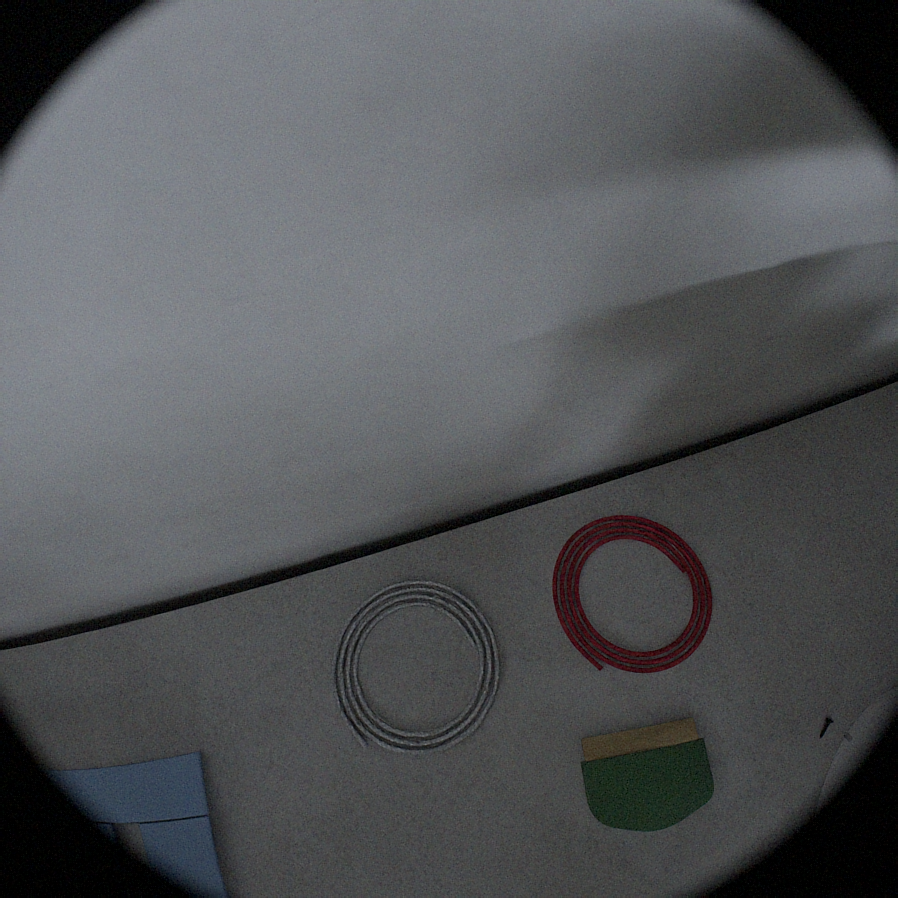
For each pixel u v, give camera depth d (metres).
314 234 0.149
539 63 0.123
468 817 0.286
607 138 0.149
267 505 0.291
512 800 0.290
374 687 0.333
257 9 0.093
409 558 0.382
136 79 0.096
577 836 0.275
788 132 0.162
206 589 0.382
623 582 0.362
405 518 0.375
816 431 0.421
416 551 0.385
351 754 0.309
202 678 0.339
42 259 0.124
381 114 0.124
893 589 0.338
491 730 0.314
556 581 0.362
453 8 0.105
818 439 0.416
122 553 0.289
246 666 0.343
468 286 0.188
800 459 0.407
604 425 0.338
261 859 0.273
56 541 0.253
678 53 0.128
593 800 0.281
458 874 0.267
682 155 0.162
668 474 0.408
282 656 0.346
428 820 0.286
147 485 0.236
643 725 0.308
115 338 0.157
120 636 0.357
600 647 0.335
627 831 0.274
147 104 0.102
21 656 0.347
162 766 0.295
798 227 0.212
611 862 0.264
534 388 0.268
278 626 0.359
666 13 0.116
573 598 0.358
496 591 0.364
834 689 0.305
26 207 0.110
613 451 0.386
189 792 0.286
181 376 0.182
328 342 0.192
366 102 0.120
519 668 0.334
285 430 0.232
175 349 0.170
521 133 0.140
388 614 0.358
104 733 0.317
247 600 0.370
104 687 0.335
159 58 0.095
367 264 0.166
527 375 0.254
